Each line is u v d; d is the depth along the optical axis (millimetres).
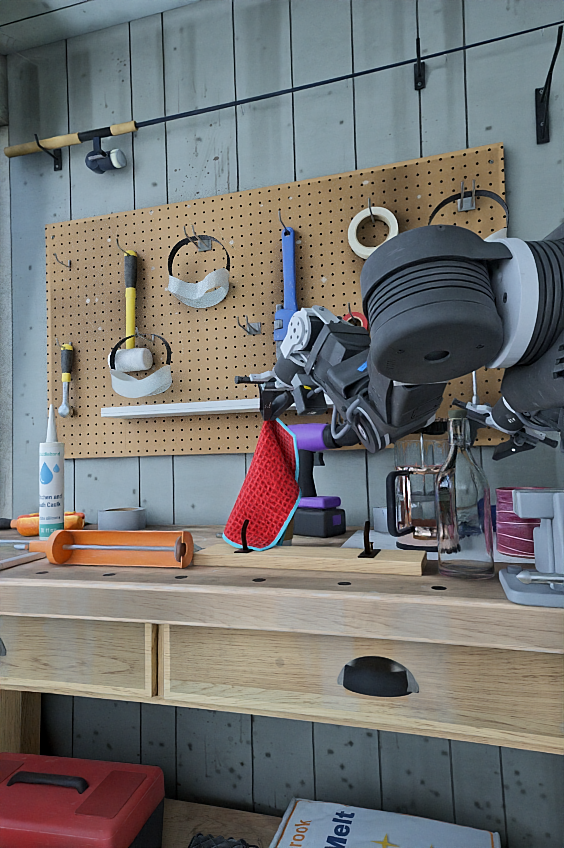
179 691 772
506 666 652
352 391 666
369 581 719
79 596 761
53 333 1497
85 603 758
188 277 1386
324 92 1330
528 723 643
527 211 1183
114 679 802
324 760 1252
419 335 392
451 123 1239
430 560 845
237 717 1316
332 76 1326
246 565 830
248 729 1307
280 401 908
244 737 1309
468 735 674
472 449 1191
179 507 1389
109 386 1438
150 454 1393
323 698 713
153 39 1475
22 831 961
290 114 1352
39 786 1067
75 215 1523
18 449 1541
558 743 634
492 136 1212
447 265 397
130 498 1431
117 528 1277
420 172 1230
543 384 414
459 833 1007
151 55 1475
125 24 1502
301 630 669
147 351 1375
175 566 837
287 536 969
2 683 858
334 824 1039
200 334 1369
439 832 1009
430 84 1257
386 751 1214
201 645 766
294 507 889
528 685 645
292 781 1271
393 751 1209
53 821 965
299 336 766
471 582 702
